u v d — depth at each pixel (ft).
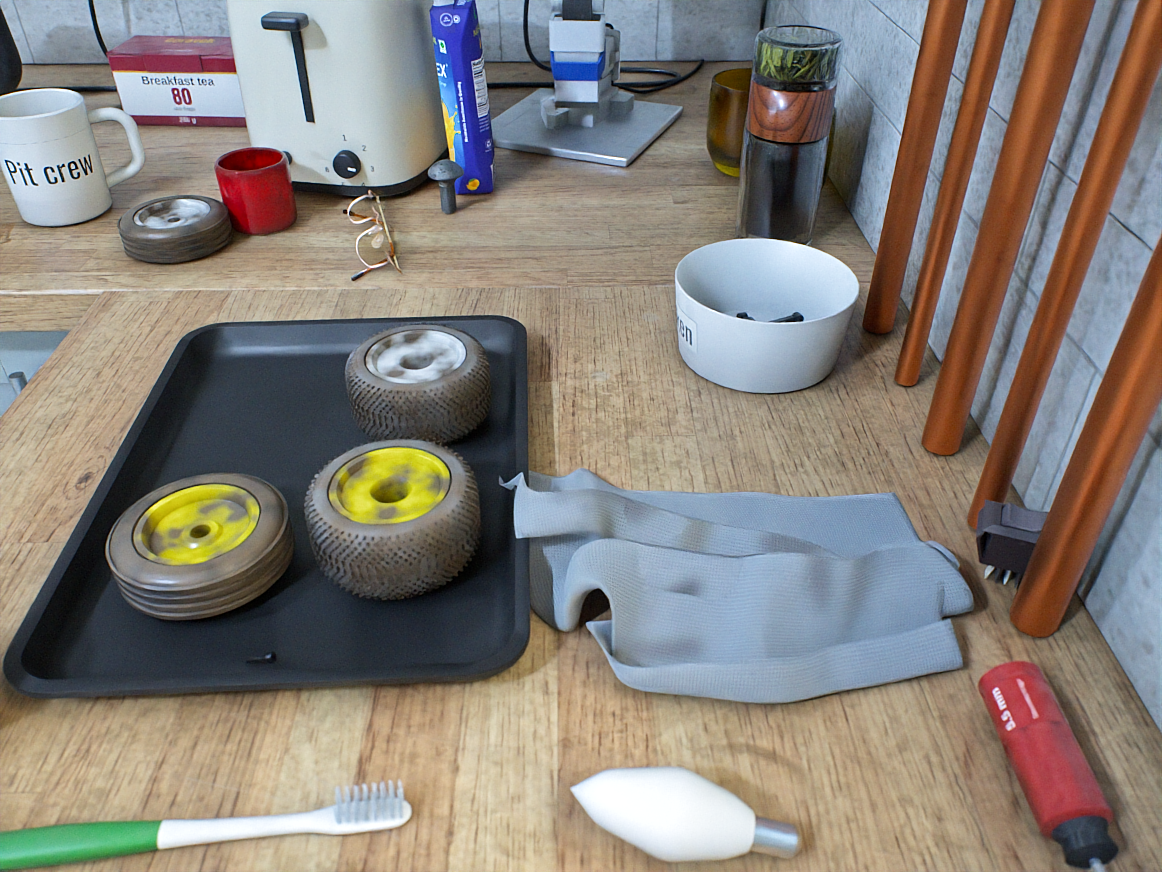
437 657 1.431
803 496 1.739
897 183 1.988
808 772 1.279
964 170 1.729
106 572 1.572
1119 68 1.198
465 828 1.214
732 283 2.232
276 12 2.484
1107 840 1.126
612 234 2.638
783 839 1.156
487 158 2.811
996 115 1.810
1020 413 1.499
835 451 1.847
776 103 2.299
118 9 3.837
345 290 2.376
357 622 1.487
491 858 1.182
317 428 1.900
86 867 1.173
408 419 1.769
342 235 2.633
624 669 1.333
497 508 1.703
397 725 1.340
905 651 1.395
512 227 2.675
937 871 1.169
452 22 2.559
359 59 2.567
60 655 1.428
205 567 1.444
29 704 1.368
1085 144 1.500
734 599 1.424
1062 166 1.570
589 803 1.146
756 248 2.191
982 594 1.542
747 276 2.228
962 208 1.968
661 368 2.086
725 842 1.131
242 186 2.530
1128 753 1.303
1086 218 1.300
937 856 1.184
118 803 1.242
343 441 1.865
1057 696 1.380
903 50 2.302
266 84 2.650
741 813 1.150
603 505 1.529
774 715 1.353
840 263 2.088
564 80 3.094
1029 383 1.466
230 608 1.477
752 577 1.416
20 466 1.810
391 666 1.340
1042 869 1.171
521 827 1.215
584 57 3.050
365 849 1.192
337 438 1.873
